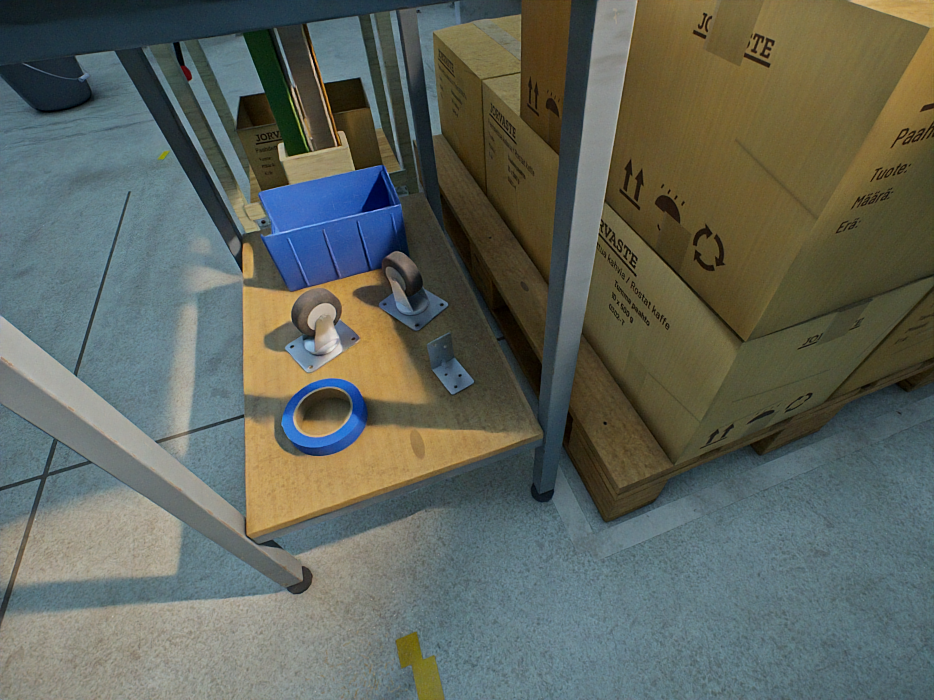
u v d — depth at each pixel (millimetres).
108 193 1565
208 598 733
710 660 654
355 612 712
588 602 708
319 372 716
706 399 571
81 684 667
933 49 284
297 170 942
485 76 984
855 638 664
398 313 788
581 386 798
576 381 805
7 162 1740
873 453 847
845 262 429
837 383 700
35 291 1243
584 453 777
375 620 704
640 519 787
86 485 868
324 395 676
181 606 727
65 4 195
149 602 732
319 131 956
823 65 328
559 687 641
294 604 722
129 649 692
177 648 690
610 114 316
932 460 834
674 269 556
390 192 827
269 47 826
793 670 643
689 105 451
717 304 502
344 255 820
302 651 681
